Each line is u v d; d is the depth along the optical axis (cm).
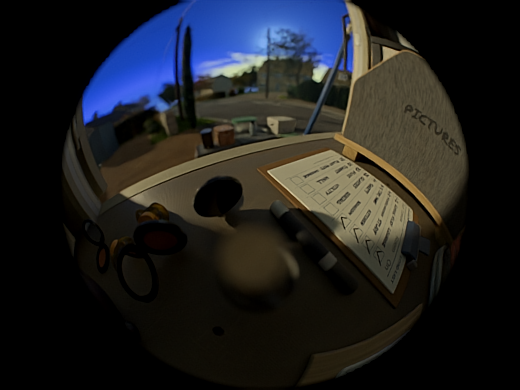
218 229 13.7
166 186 18.9
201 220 14.4
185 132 348.4
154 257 9.5
